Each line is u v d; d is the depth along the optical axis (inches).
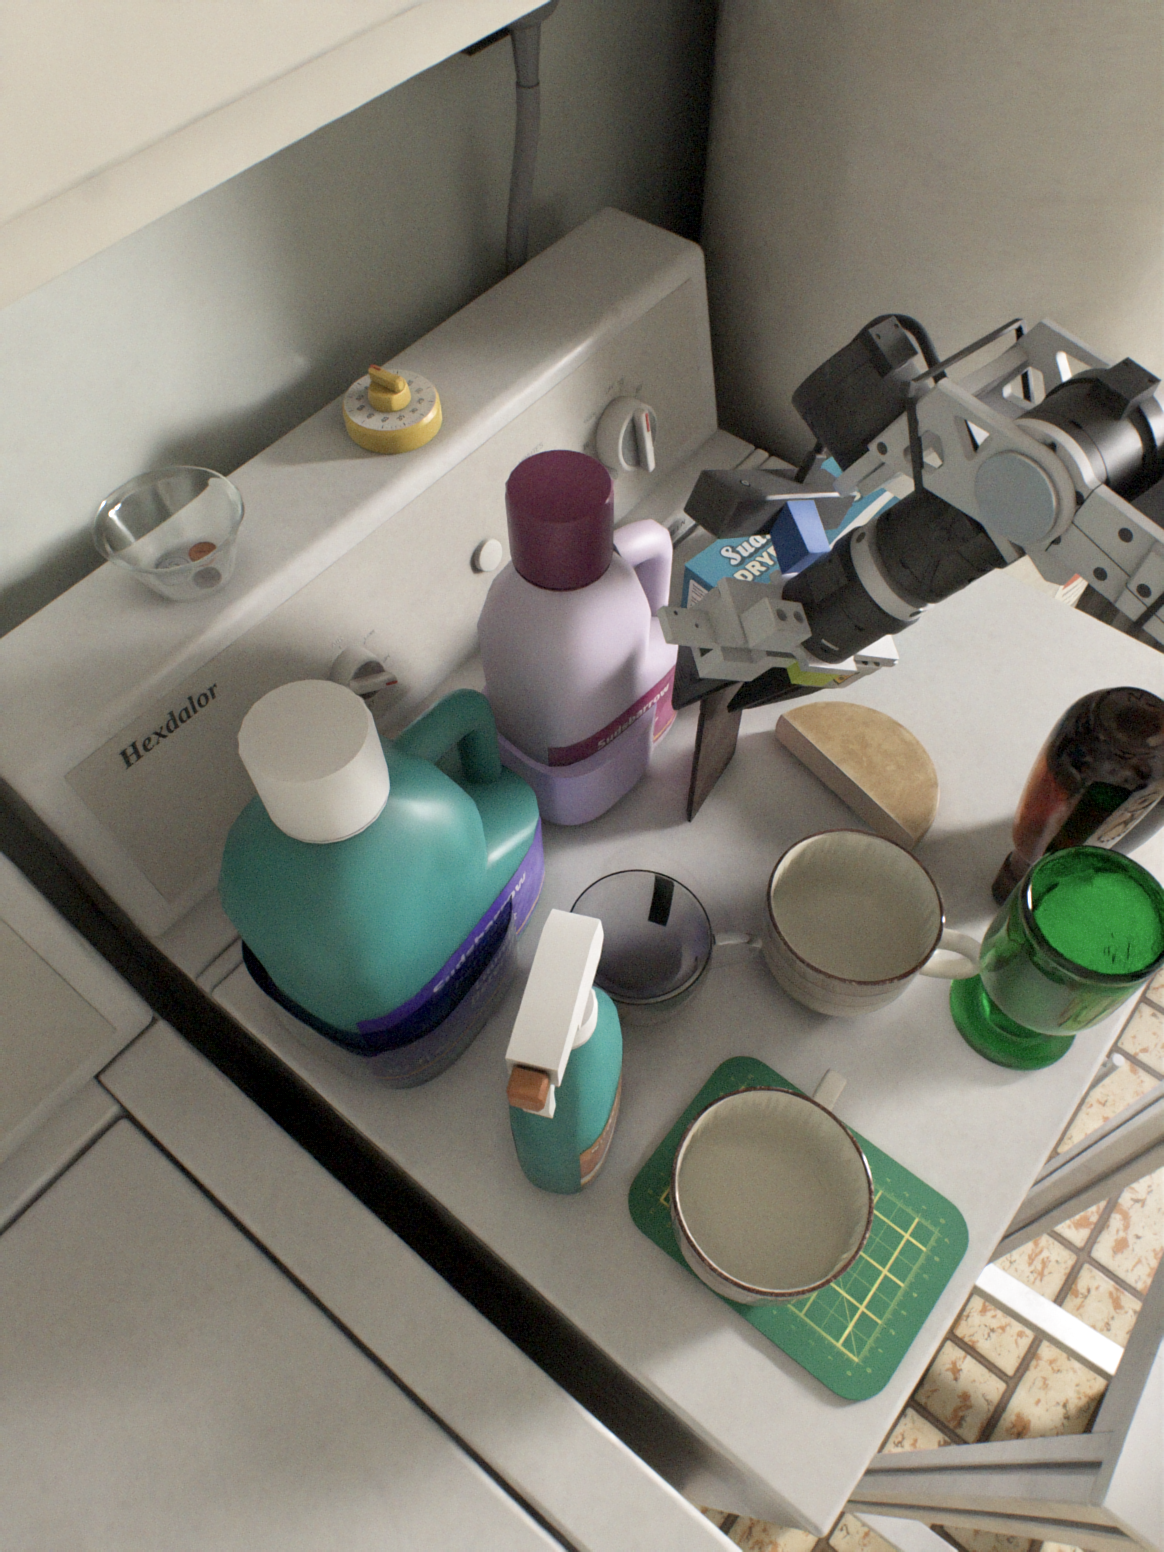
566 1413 24.03
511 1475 23.42
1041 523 18.21
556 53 34.83
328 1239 26.03
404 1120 27.50
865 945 29.56
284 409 34.00
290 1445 23.79
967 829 31.78
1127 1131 34.57
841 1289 25.19
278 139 14.84
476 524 33.07
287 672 29.77
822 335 36.77
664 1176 26.58
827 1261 24.92
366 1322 25.06
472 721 24.80
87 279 26.57
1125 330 34.16
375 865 21.63
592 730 29.01
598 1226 26.11
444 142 33.21
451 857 23.13
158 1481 23.44
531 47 30.01
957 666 34.99
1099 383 17.84
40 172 11.98
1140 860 31.17
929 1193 26.30
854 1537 52.52
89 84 11.90
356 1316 25.13
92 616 27.69
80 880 31.70
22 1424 24.05
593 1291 25.35
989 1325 57.43
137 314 28.19
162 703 27.12
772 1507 24.76
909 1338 24.62
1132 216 30.75
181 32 12.38
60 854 29.83
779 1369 24.44
